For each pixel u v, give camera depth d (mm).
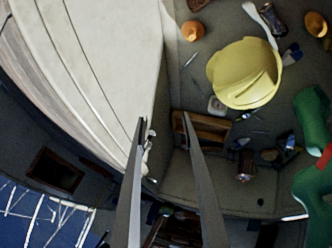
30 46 92
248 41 300
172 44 467
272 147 683
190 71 534
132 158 92
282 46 292
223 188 853
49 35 111
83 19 159
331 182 142
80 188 868
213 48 420
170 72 575
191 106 692
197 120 684
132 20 271
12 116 369
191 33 340
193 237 3281
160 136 680
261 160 836
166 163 955
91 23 177
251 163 736
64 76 150
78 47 156
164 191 906
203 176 75
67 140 383
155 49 423
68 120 195
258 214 677
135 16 276
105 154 283
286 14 207
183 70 543
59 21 112
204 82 550
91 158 460
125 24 255
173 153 1071
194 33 340
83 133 215
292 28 227
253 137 689
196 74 535
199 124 764
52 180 805
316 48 211
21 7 57
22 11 61
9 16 52
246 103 349
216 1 287
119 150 323
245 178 699
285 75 358
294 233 575
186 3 313
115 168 392
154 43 405
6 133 348
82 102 192
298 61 290
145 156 545
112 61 257
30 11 71
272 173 825
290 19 210
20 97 270
